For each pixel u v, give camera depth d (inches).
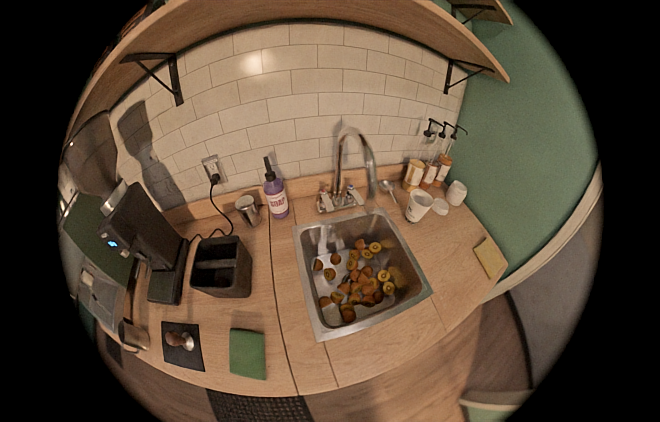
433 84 16.12
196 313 11.21
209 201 19.70
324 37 10.30
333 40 10.74
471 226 20.39
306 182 23.04
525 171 10.53
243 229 20.22
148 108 7.44
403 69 14.28
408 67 14.06
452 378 19.00
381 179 26.90
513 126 10.46
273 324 12.22
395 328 11.87
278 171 21.22
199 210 20.03
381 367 9.12
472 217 21.81
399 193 25.79
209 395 13.56
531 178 9.58
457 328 32.30
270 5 4.54
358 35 10.52
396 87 16.21
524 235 11.59
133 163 10.04
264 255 17.67
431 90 16.89
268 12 5.62
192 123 12.24
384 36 10.68
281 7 5.23
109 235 3.99
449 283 14.45
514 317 23.89
